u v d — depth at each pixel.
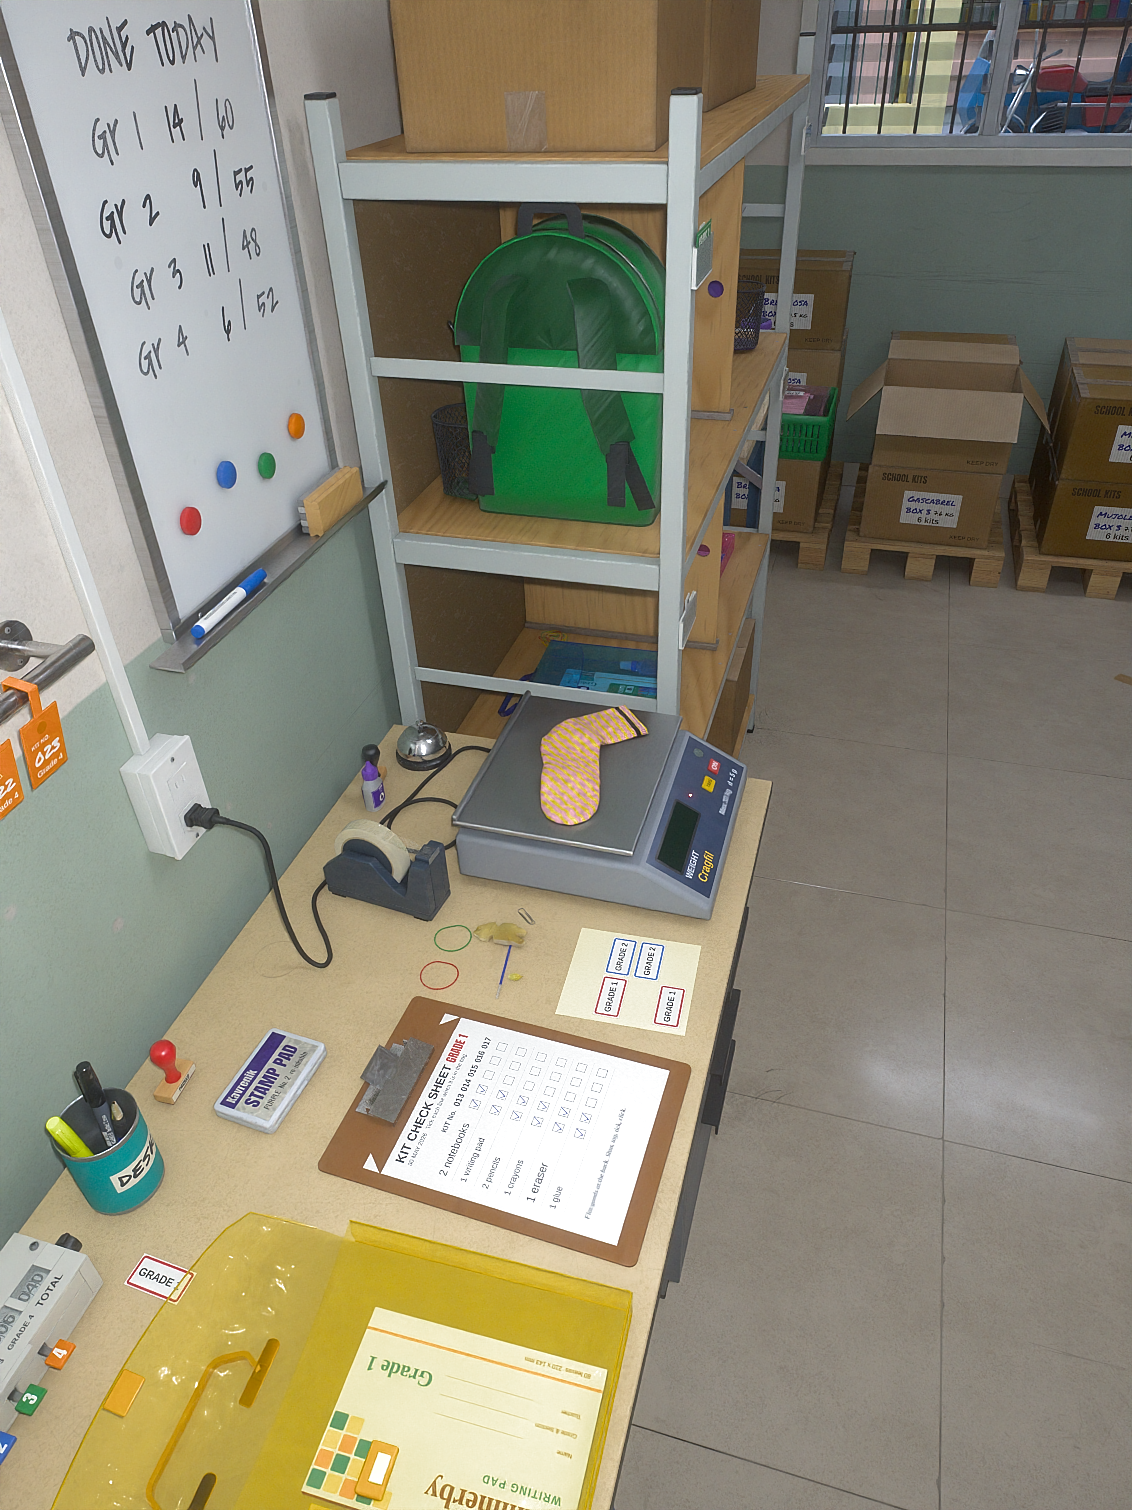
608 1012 1.172
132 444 1.007
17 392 0.865
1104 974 2.161
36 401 0.901
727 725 2.513
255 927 1.298
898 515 3.503
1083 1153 1.839
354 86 1.319
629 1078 1.098
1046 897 2.344
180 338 1.052
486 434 1.408
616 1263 0.942
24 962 0.986
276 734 1.367
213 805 1.251
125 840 1.102
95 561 0.999
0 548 0.887
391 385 1.454
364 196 1.208
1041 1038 2.038
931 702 2.979
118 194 0.942
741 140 1.347
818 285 3.479
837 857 2.472
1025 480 3.933
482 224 1.677
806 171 3.643
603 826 1.272
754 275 3.512
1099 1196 1.774
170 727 1.148
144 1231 0.983
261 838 1.124
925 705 2.968
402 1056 1.115
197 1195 1.011
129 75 0.933
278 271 1.198
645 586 1.404
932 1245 1.715
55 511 0.927
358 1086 1.105
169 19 0.971
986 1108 1.917
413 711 1.655
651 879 1.248
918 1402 1.529
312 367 1.294
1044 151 3.407
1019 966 2.186
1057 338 3.724
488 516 1.523
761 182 3.702
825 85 3.527
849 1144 1.868
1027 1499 1.428
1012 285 3.667
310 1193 1.008
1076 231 3.520
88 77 0.889
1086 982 2.146
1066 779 2.679
